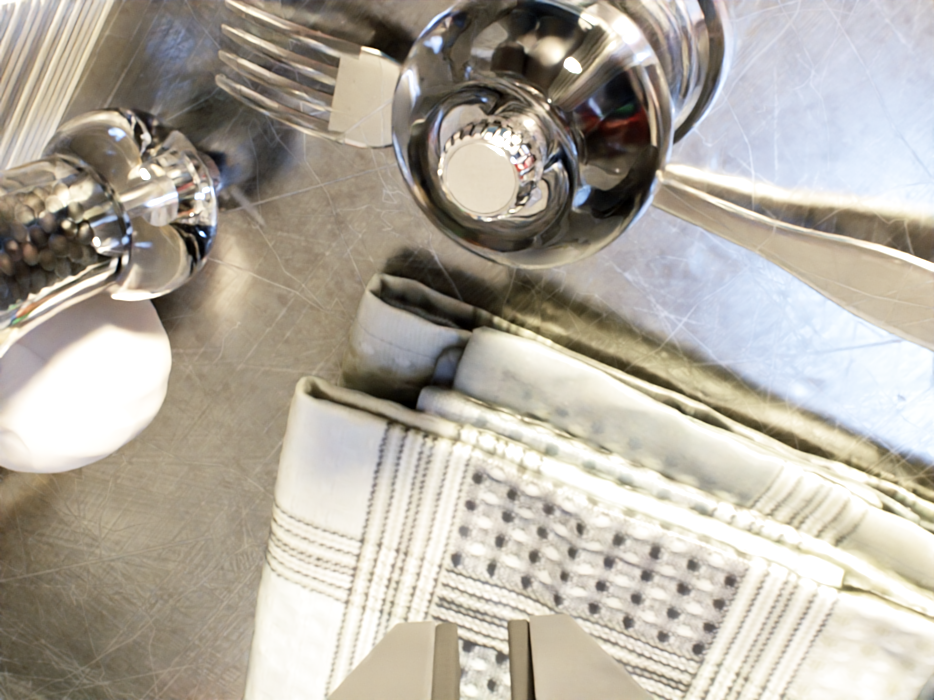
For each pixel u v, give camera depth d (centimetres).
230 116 29.3
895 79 24.1
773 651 29.0
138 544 37.1
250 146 29.5
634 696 8.8
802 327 27.1
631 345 28.6
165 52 29.1
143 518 36.5
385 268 29.9
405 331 28.6
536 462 28.5
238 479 34.6
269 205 30.1
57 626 40.1
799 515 27.6
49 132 30.9
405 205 28.9
